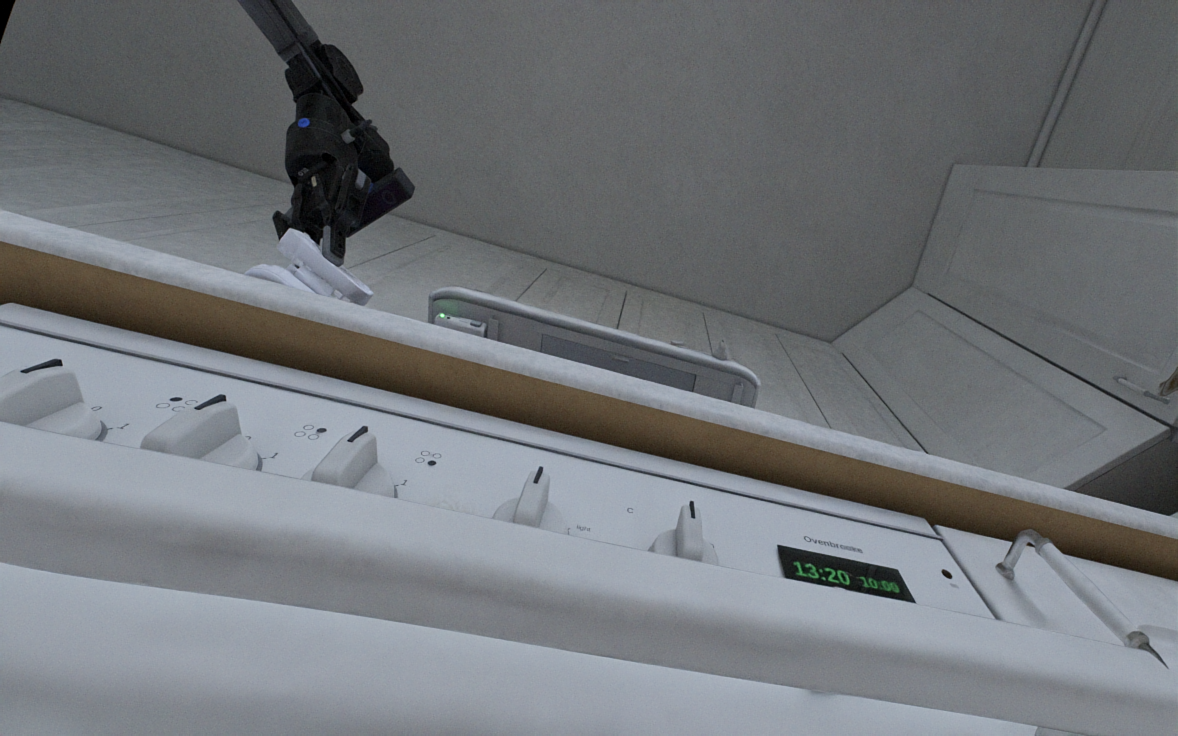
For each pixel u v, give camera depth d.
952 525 0.382
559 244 1.852
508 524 0.159
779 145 1.789
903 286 2.006
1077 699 0.174
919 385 1.509
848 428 1.292
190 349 0.280
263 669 0.153
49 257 0.273
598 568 0.153
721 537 0.277
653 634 0.149
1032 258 1.384
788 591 0.170
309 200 0.606
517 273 1.573
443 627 0.142
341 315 0.297
